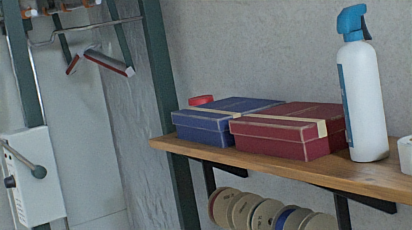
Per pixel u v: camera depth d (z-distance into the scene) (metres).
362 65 1.165
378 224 1.439
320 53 1.475
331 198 1.555
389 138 1.329
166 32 2.048
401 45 1.275
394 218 1.394
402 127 1.319
